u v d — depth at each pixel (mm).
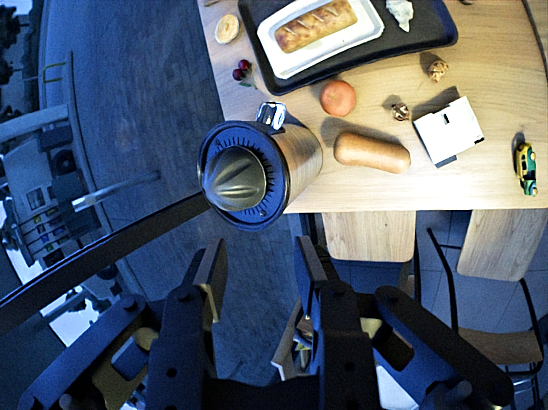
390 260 691
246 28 331
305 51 317
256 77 391
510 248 419
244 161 247
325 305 60
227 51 393
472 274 529
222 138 276
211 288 73
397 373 51
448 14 155
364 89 304
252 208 302
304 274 83
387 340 64
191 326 52
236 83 419
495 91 180
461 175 271
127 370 50
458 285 950
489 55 157
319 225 1317
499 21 109
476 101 209
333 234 775
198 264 88
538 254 572
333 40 285
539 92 119
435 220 923
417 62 238
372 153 301
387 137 319
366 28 248
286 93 359
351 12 225
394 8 196
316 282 73
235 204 255
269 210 285
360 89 307
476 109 215
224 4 338
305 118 380
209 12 363
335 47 289
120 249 378
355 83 307
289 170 246
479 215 465
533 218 341
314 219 1307
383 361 57
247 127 242
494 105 191
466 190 274
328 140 376
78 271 297
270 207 282
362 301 66
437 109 254
